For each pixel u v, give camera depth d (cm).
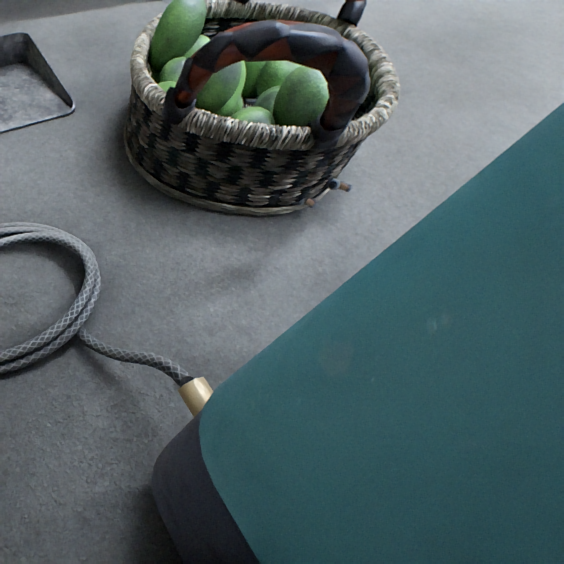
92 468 32.1
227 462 14.5
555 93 68.3
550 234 5.4
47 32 86.5
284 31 30.3
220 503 16.3
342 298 10.0
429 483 7.3
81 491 31.0
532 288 5.5
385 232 48.3
